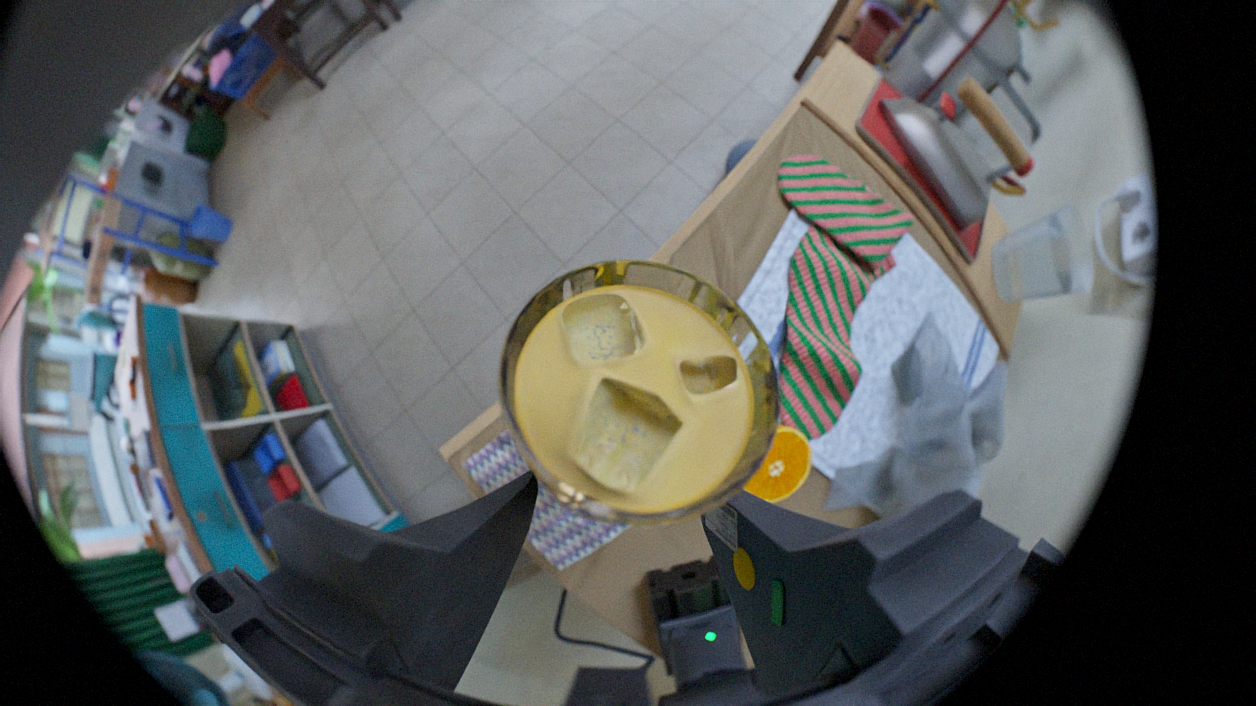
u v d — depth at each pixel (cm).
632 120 125.9
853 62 31.7
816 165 27.0
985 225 21.3
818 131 28.9
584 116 130.3
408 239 128.4
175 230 141.7
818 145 28.5
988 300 19.0
